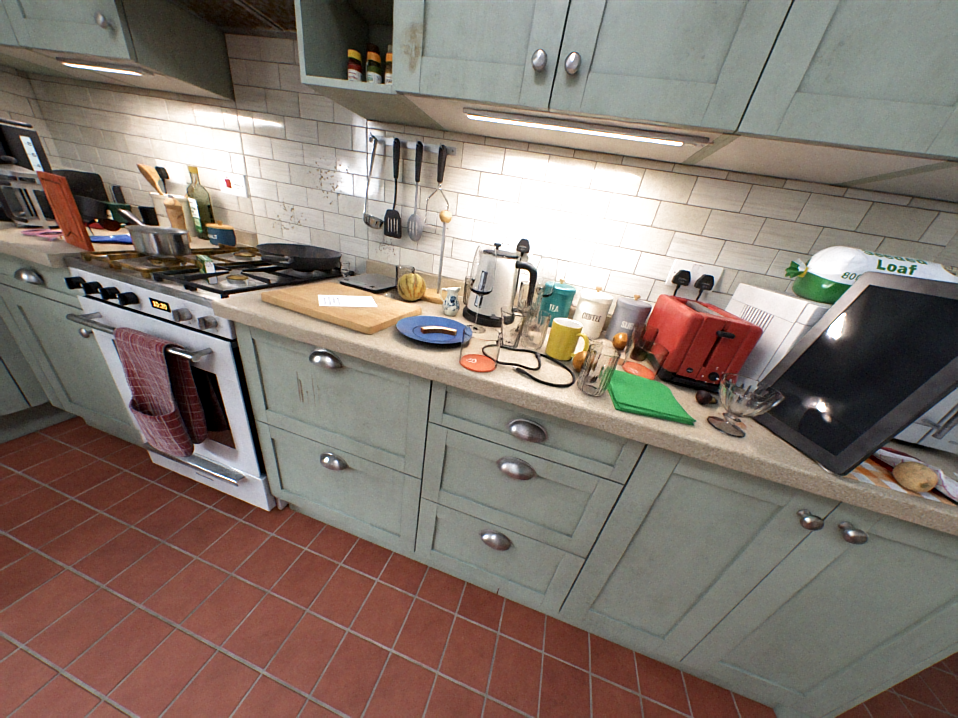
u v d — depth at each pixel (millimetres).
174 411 879
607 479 692
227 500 1223
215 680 788
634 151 862
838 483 517
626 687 915
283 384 870
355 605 983
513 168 1016
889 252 850
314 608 957
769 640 757
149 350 814
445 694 836
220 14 980
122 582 934
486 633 975
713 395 756
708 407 689
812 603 681
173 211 1194
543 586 911
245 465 1044
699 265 973
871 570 613
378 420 823
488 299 916
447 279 1209
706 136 664
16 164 1070
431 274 1231
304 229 1318
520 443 715
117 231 1223
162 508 1152
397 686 834
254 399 920
